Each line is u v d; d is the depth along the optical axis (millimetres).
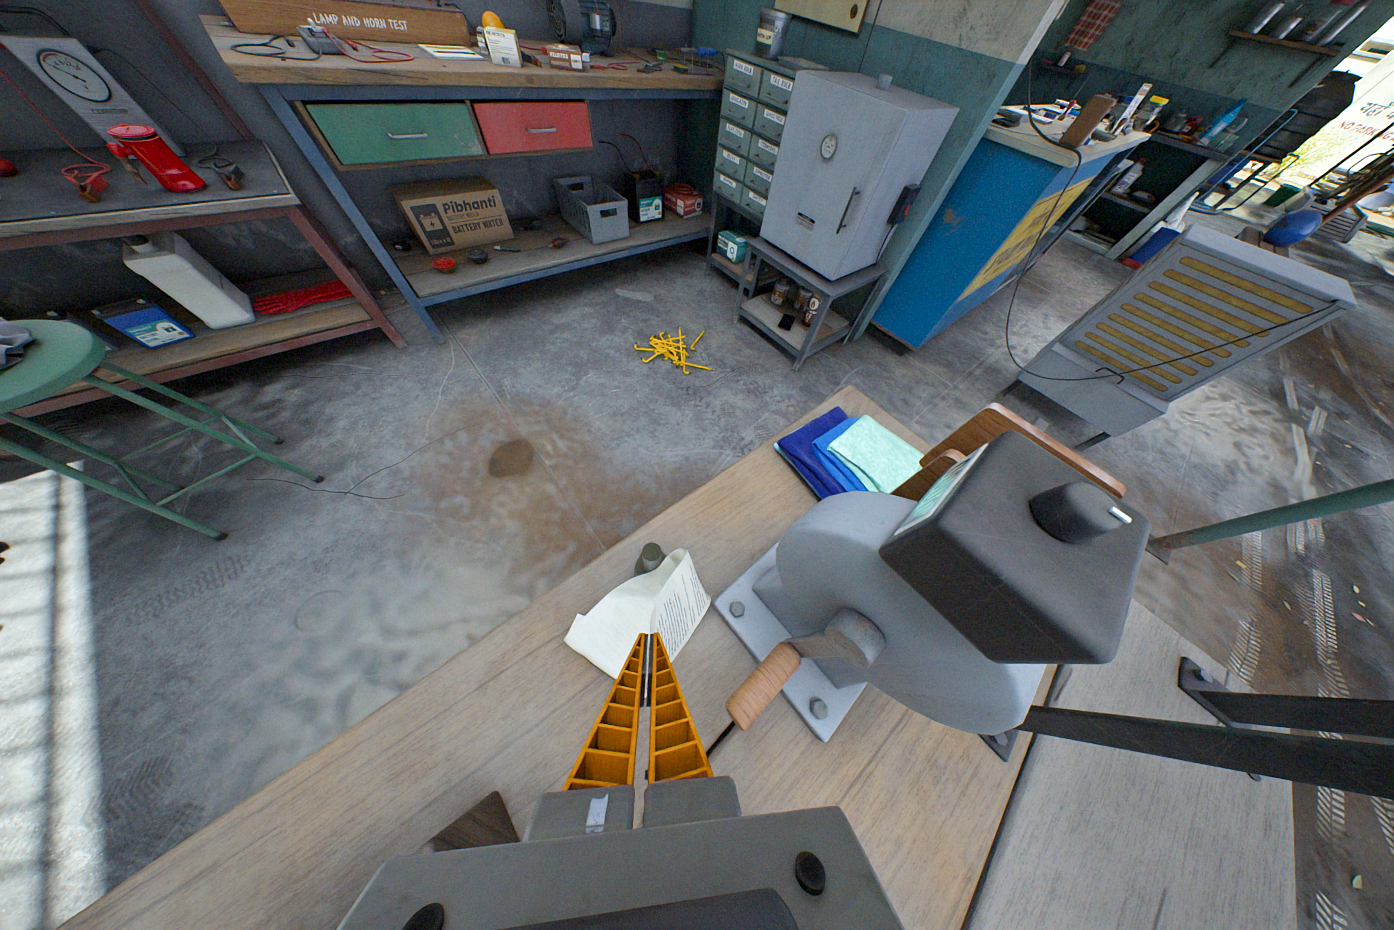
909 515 135
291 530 996
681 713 122
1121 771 275
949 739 271
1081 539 97
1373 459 1994
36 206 797
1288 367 2527
